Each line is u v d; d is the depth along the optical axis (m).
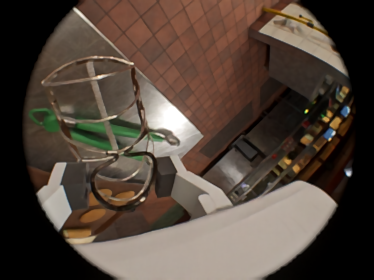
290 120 3.402
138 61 1.106
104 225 0.527
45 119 0.176
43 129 0.200
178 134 0.440
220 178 3.600
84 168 0.064
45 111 0.174
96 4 0.707
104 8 0.749
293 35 1.290
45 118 0.177
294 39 1.271
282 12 1.316
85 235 0.433
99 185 0.365
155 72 1.258
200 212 0.061
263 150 3.428
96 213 0.424
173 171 0.076
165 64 1.264
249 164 3.447
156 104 0.313
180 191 0.077
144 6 0.872
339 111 3.452
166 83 1.404
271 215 0.051
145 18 0.928
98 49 0.185
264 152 3.402
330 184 3.032
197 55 1.403
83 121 0.076
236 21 1.389
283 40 1.318
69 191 0.055
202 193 0.068
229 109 2.557
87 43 0.172
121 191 0.450
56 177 0.054
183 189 0.075
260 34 1.485
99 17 0.768
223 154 4.164
